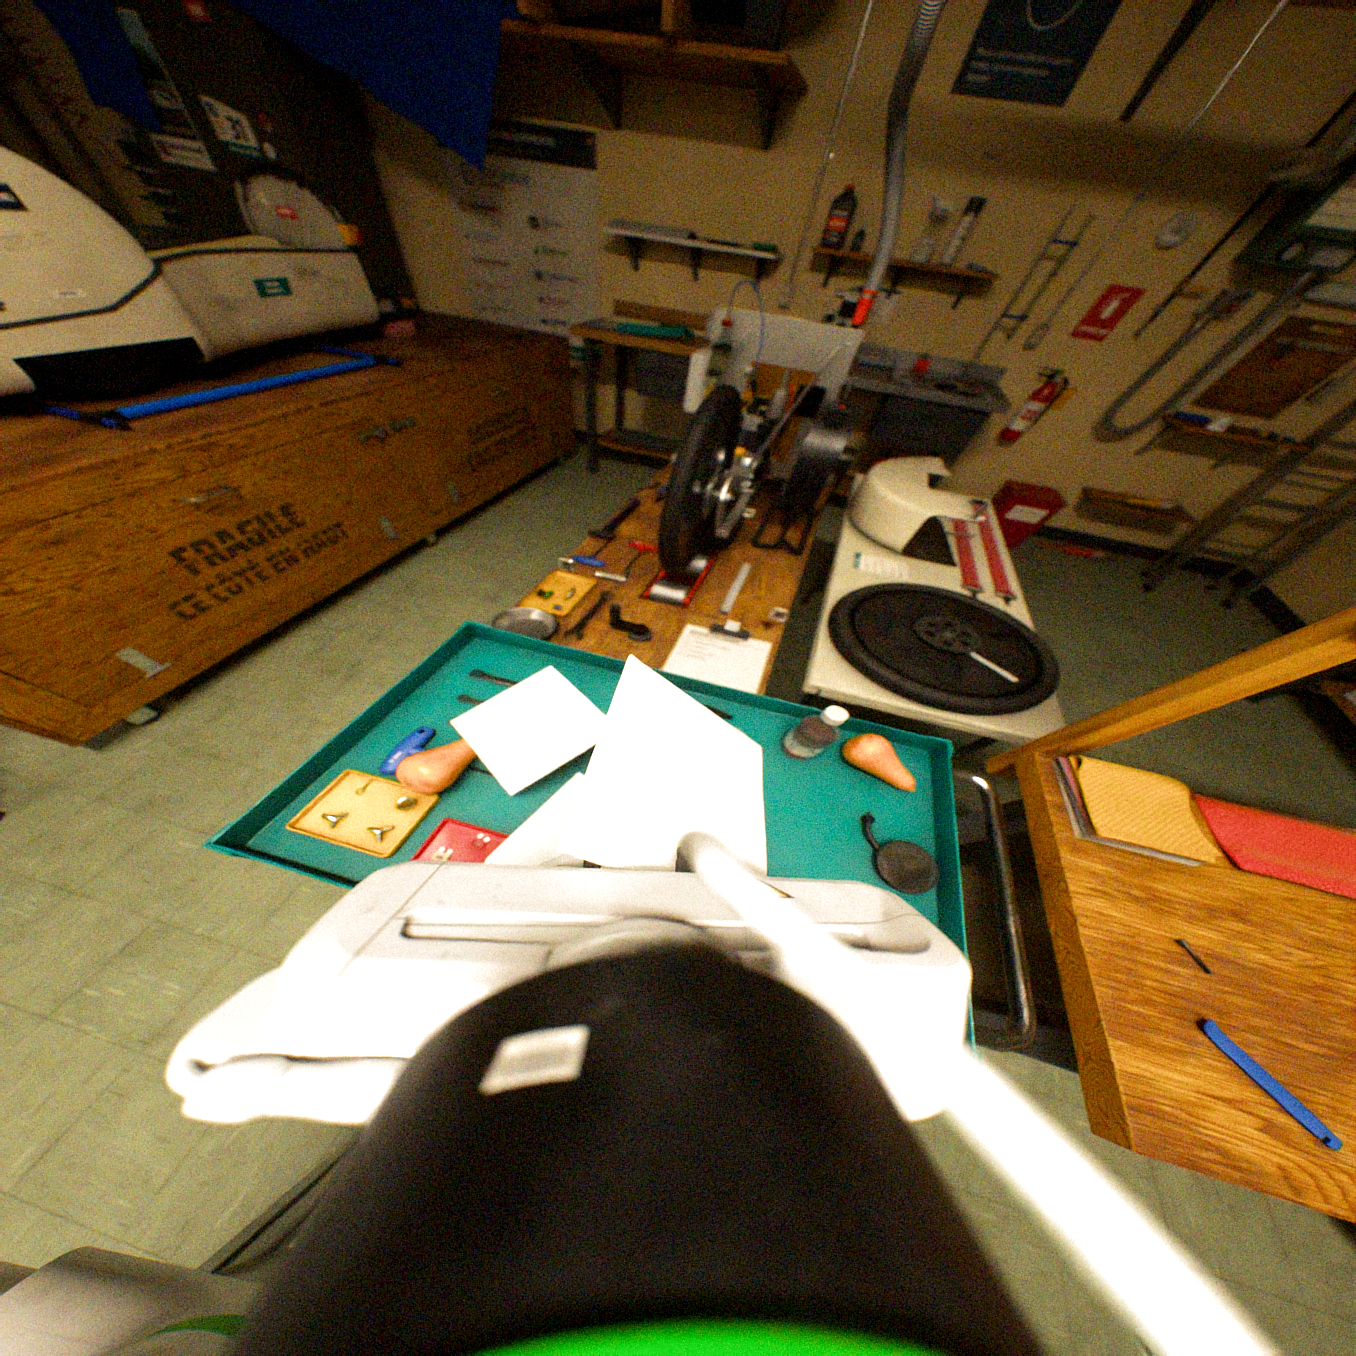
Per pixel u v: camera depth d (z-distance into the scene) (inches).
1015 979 18.42
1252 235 69.75
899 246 80.58
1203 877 21.86
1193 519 98.63
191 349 53.01
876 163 73.26
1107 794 23.41
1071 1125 37.64
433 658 26.62
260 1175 31.19
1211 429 84.19
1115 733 23.19
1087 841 22.55
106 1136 31.65
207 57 70.72
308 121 76.75
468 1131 2.15
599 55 65.40
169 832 45.85
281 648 64.39
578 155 81.15
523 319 106.67
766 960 4.68
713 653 40.69
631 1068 2.35
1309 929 20.60
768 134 73.36
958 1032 4.60
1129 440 96.29
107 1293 8.10
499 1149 2.01
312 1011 4.06
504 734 22.43
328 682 61.12
